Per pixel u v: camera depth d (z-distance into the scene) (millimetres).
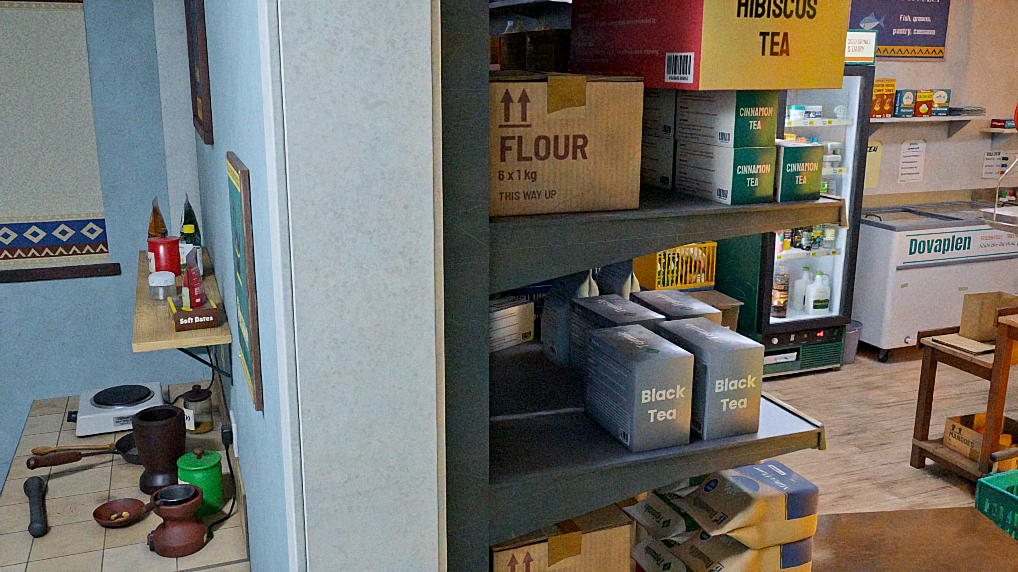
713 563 1309
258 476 1544
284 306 887
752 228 1141
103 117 2971
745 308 5102
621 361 1180
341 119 861
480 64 945
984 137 6166
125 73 2966
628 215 1068
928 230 5262
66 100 2918
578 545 1176
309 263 881
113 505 2137
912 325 5382
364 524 964
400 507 975
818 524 2661
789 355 5136
